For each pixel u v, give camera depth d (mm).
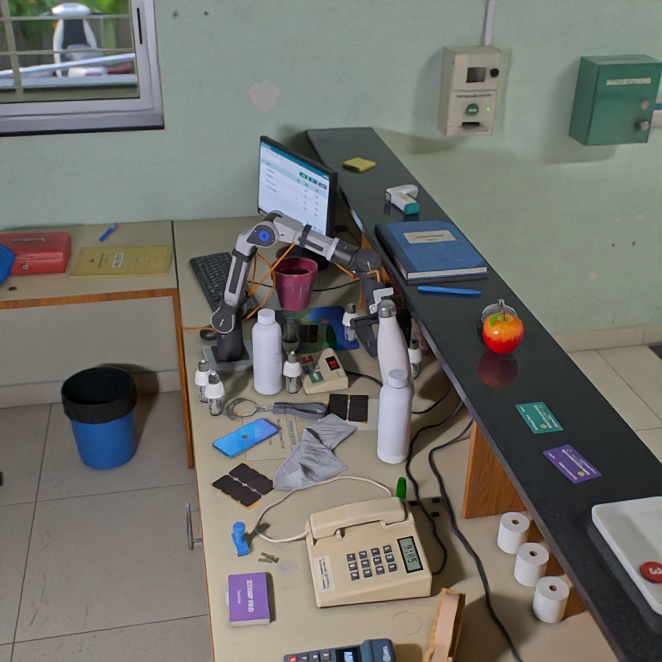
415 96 3021
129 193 2994
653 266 3605
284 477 1793
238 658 1391
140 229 2984
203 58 2812
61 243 2669
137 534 2708
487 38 2950
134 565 2590
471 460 1612
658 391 3466
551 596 1440
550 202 3348
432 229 2140
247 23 2783
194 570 2574
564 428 1426
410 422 1803
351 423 1971
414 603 1497
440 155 3154
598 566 1148
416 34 2910
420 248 2035
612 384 3509
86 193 2964
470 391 1522
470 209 3294
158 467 3006
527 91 3095
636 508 1239
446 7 2884
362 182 2498
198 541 1721
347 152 2751
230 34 2790
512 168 3240
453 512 1706
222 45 2803
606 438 1402
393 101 3014
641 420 3285
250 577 1528
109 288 2575
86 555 2625
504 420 1445
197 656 2297
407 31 2899
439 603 1393
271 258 2778
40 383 3298
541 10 2954
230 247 2853
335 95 2962
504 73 3043
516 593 1519
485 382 1549
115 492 2888
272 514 1696
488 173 3231
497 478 1648
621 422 1443
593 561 1156
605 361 3670
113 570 2571
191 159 2976
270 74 2881
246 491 1752
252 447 1887
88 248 2821
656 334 3785
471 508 1675
